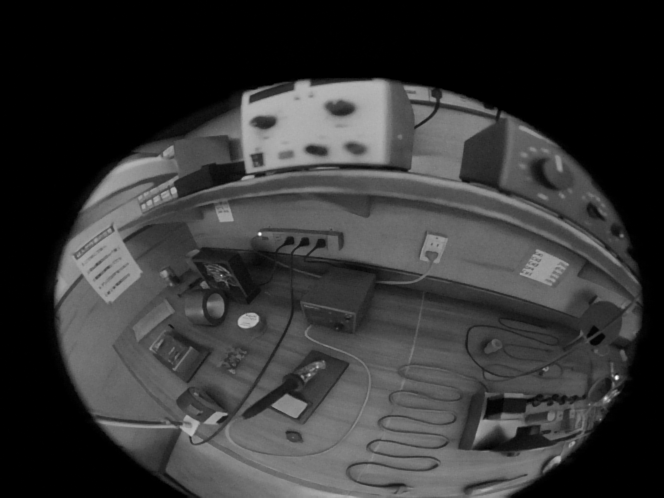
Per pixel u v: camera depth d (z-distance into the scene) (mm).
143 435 345
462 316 457
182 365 305
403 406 292
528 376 307
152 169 51
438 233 377
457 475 160
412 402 302
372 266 519
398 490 145
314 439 247
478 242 362
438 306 484
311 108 56
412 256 463
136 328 398
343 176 104
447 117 126
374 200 362
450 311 471
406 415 282
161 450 400
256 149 98
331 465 206
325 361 360
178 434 601
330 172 103
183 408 199
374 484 169
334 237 448
